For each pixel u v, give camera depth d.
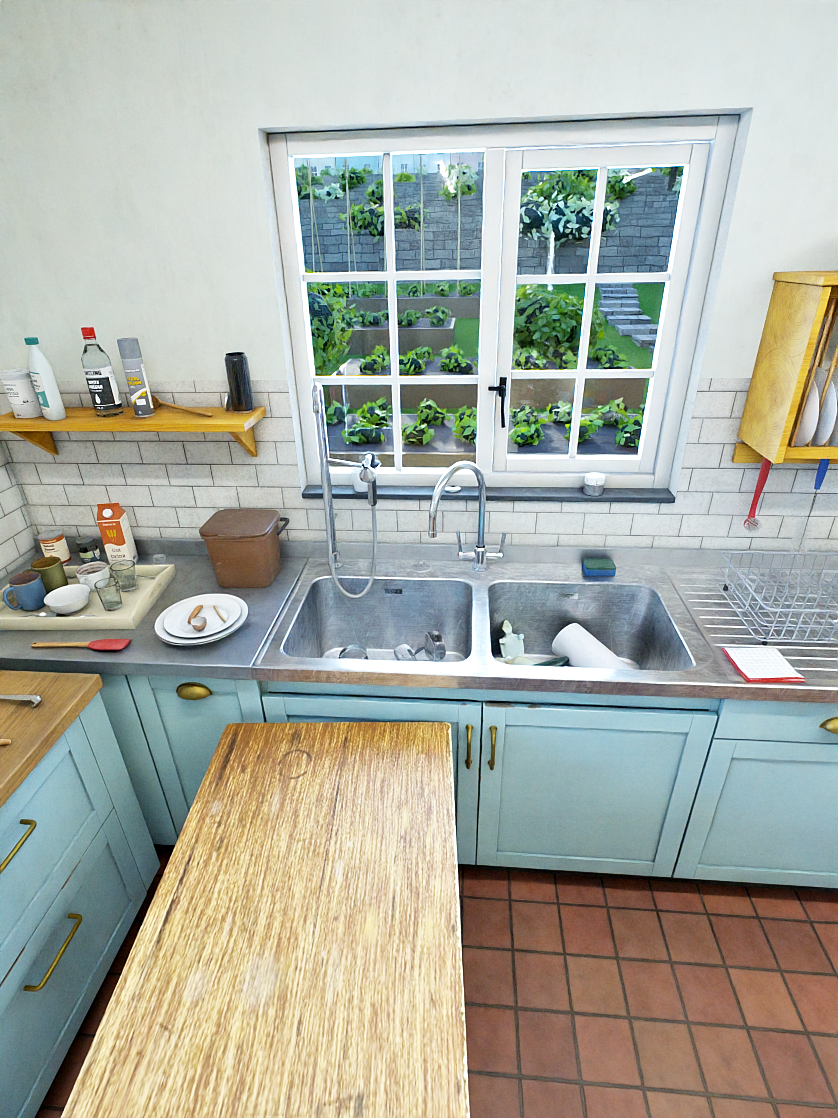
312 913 1.095
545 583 1.880
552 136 1.504
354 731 1.504
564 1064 1.507
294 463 1.910
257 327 1.720
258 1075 0.882
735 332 1.618
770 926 1.798
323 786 1.353
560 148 1.528
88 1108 0.852
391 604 1.963
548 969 1.704
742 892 1.893
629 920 1.822
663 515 1.886
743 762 1.579
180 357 1.780
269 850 1.211
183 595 1.848
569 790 1.684
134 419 1.723
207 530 1.791
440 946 1.038
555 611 1.921
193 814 1.293
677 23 1.330
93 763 1.525
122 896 1.682
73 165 1.564
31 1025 1.333
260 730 1.514
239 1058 0.901
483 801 1.725
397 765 1.403
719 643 1.582
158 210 1.598
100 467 1.976
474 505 1.925
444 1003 0.960
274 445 1.886
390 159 1.579
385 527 1.991
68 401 1.876
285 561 2.035
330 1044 0.914
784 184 1.453
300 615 1.776
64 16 1.418
